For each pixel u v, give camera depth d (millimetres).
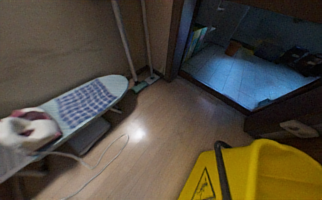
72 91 498
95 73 589
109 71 668
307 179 228
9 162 282
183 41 653
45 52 359
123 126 605
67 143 497
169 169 488
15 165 280
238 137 652
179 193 429
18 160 289
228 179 240
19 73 331
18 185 367
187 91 891
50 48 365
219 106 821
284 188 283
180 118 698
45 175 402
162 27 586
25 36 299
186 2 429
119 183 425
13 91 342
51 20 326
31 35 308
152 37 697
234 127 702
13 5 251
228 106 834
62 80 462
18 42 293
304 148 401
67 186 391
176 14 474
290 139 475
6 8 244
